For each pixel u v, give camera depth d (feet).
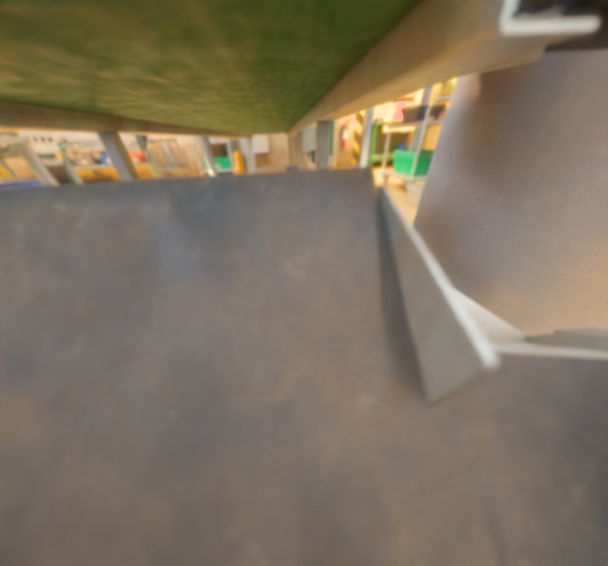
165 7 0.436
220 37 0.573
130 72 0.802
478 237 1.374
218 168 15.004
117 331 0.410
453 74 0.555
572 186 1.010
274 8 0.459
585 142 0.932
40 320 0.414
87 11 0.435
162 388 0.383
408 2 0.464
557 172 1.022
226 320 0.418
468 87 1.276
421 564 0.320
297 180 0.515
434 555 0.323
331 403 0.379
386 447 0.361
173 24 0.499
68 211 0.483
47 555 0.317
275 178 0.516
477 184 1.293
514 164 1.122
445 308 0.319
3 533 0.324
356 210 0.493
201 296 0.431
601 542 0.329
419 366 0.399
